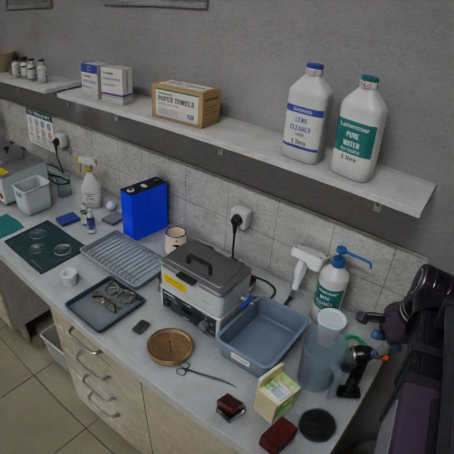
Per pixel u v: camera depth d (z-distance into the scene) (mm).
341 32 965
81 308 1226
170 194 1609
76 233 1586
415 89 913
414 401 393
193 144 1442
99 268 1411
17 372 1949
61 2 1575
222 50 1206
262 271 1464
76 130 1849
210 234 1560
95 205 1754
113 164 1767
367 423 1470
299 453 868
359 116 866
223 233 1514
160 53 1360
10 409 1748
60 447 1624
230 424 931
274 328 1221
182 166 1504
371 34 921
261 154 1038
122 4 1354
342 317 1144
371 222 1140
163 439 1275
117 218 1679
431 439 348
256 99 1209
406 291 1139
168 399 1003
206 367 1081
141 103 1390
